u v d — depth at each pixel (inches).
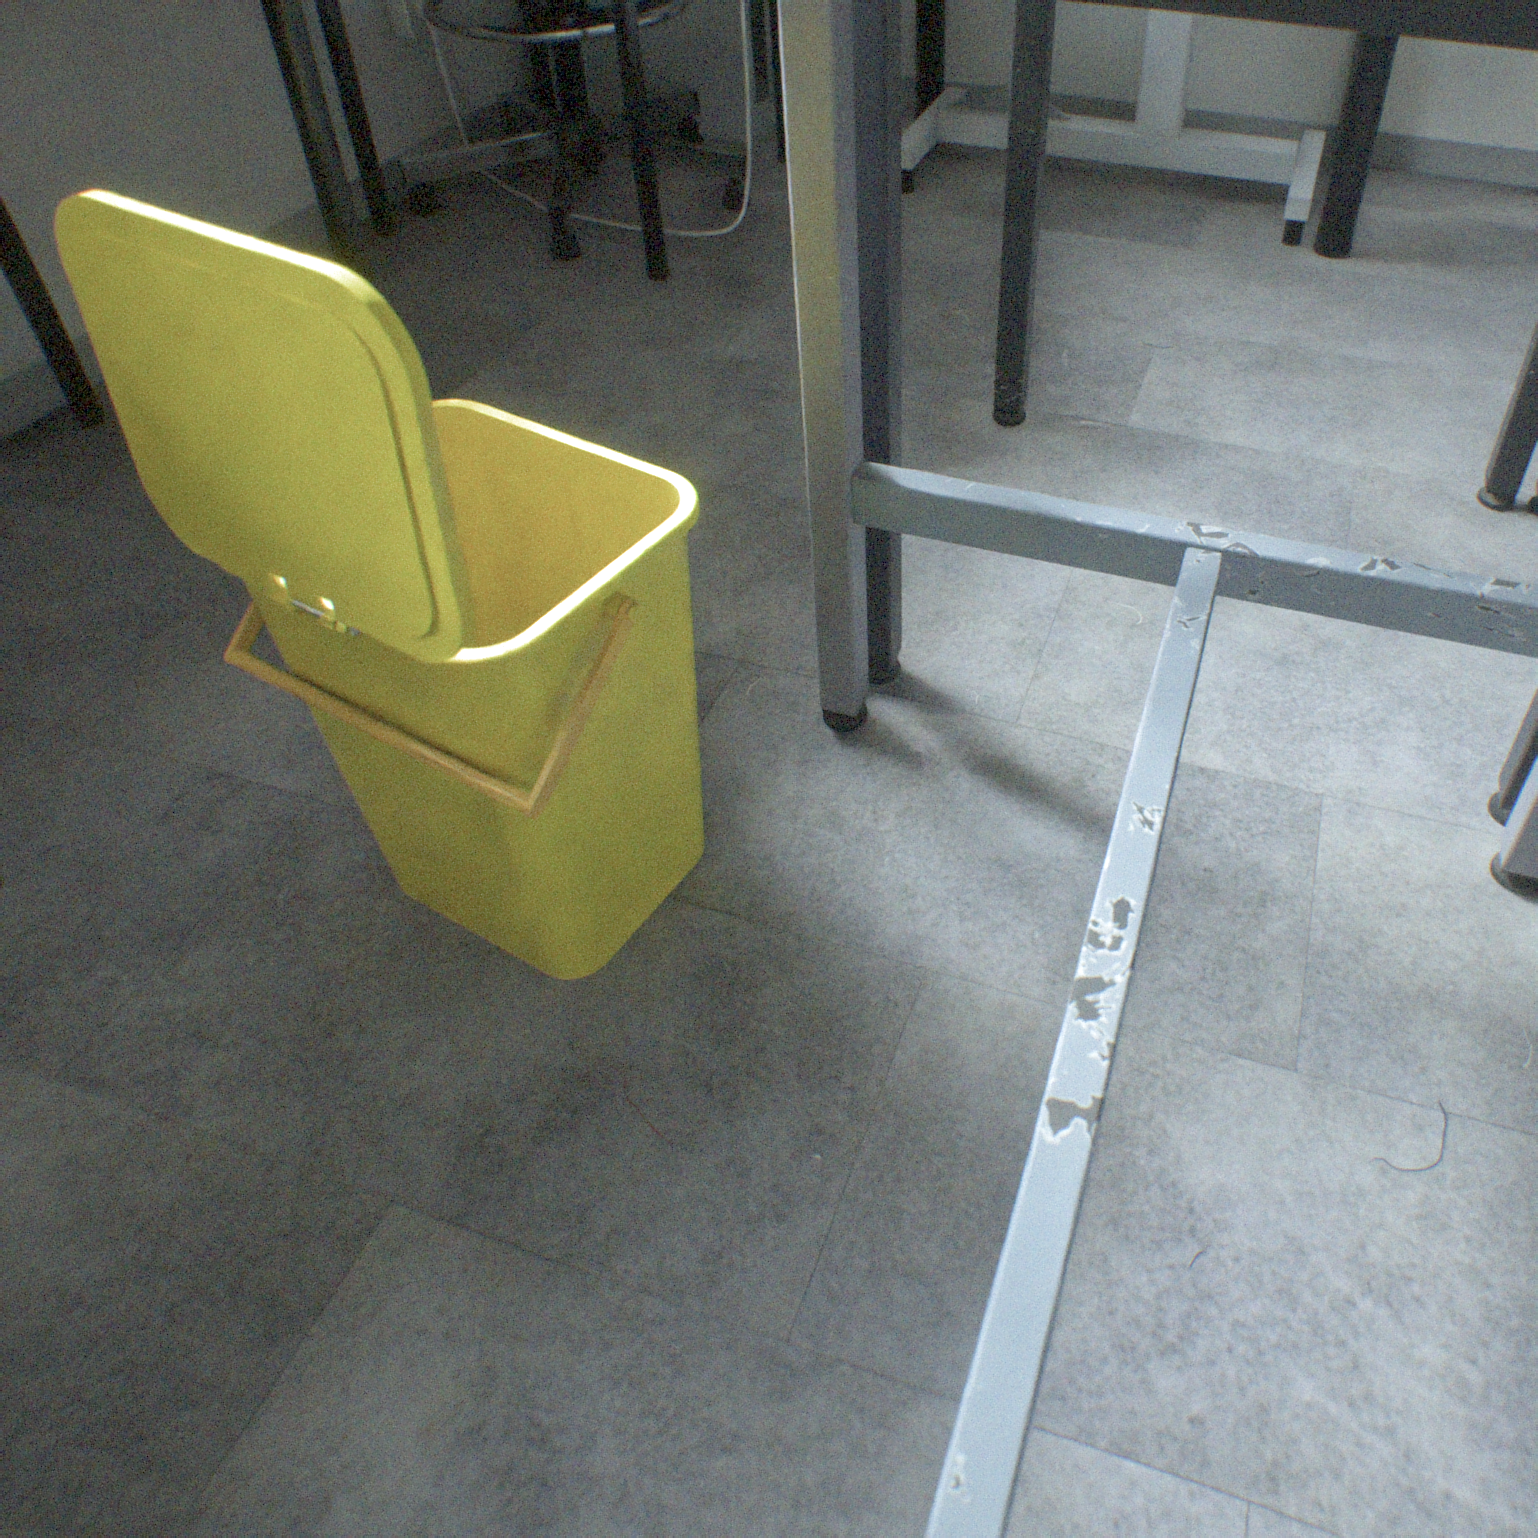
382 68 86.79
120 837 45.40
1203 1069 39.15
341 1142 36.80
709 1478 30.42
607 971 41.51
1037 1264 22.98
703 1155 36.77
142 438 31.60
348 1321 33.01
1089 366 73.54
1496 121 94.20
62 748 48.73
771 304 78.97
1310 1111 38.12
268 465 29.20
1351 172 81.67
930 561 58.89
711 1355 32.58
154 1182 35.77
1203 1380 32.28
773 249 85.22
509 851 36.72
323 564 30.20
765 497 62.71
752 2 104.75
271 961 41.53
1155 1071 39.07
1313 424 68.86
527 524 41.51
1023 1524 29.80
